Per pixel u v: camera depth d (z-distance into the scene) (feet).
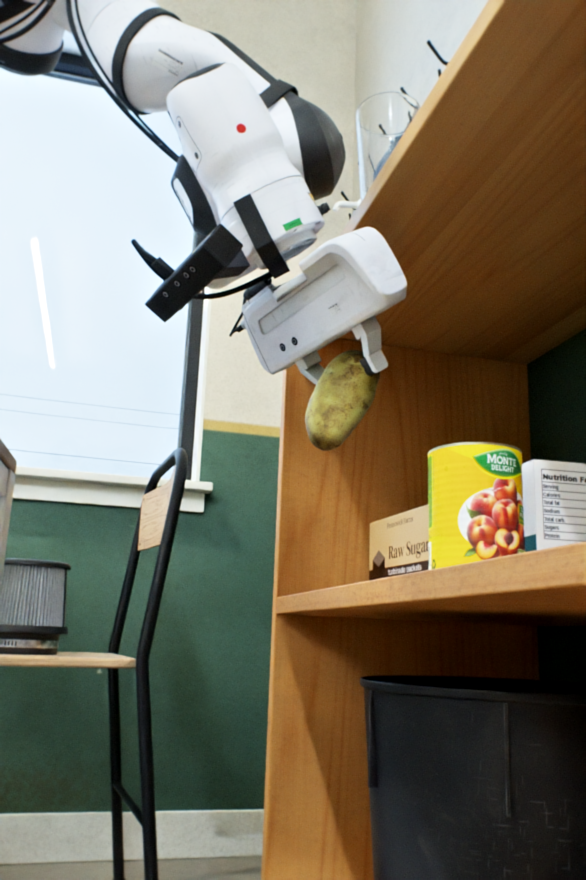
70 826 5.544
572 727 2.087
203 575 6.230
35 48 3.039
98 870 5.336
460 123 2.117
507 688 2.995
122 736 5.804
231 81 2.225
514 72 1.921
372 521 3.485
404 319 3.412
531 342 3.614
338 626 3.335
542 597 1.551
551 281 3.007
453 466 1.953
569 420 3.482
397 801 2.265
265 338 2.534
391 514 3.517
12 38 2.805
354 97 7.677
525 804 2.056
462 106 2.050
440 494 1.968
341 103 7.620
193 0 7.442
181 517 6.290
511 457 1.955
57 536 6.006
